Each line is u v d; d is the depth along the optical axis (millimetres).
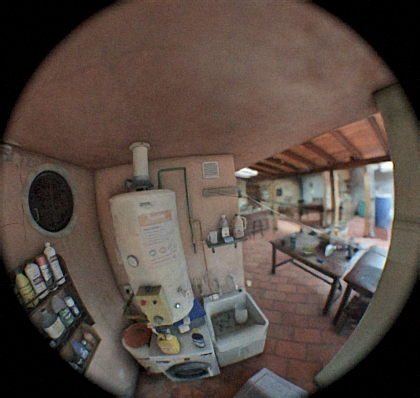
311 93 341
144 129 557
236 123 637
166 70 252
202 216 1204
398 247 192
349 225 3398
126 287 996
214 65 259
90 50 105
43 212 401
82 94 213
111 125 435
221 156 1234
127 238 548
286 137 846
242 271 1314
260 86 350
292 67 240
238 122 627
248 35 159
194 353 546
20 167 223
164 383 468
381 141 920
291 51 184
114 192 1013
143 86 290
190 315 795
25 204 259
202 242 1166
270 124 651
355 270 828
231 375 584
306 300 1362
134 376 446
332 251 1375
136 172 697
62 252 475
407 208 169
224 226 1175
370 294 507
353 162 1768
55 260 360
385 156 1067
